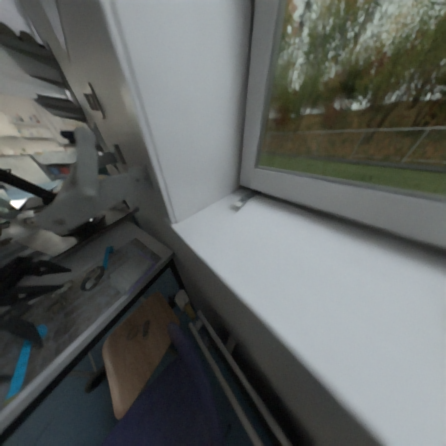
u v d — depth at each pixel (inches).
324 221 12.58
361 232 11.13
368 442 3.65
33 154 148.10
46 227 7.67
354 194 10.44
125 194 10.73
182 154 9.69
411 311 5.81
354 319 5.51
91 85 14.06
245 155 16.53
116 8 4.84
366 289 6.68
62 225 8.22
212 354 33.29
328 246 9.48
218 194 16.13
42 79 43.93
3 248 20.44
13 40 27.69
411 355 4.56
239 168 18.52
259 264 7.94
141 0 5.29
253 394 10.63
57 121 161.87
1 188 142.41
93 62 9.82
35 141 153.60
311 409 7.30
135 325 25.85
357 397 3.78
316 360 4.43
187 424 16.29
